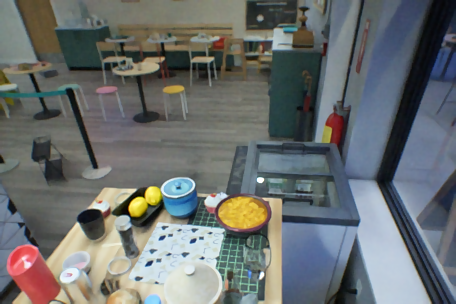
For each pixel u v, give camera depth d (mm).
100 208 1119
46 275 820
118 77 6443
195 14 6438
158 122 4438
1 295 2083
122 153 3699
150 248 1013
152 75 6497
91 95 5521
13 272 780
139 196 1211
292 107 3690
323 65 3185
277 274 916
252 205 1062
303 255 1589
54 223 2679
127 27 6712
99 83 6124
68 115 4756
